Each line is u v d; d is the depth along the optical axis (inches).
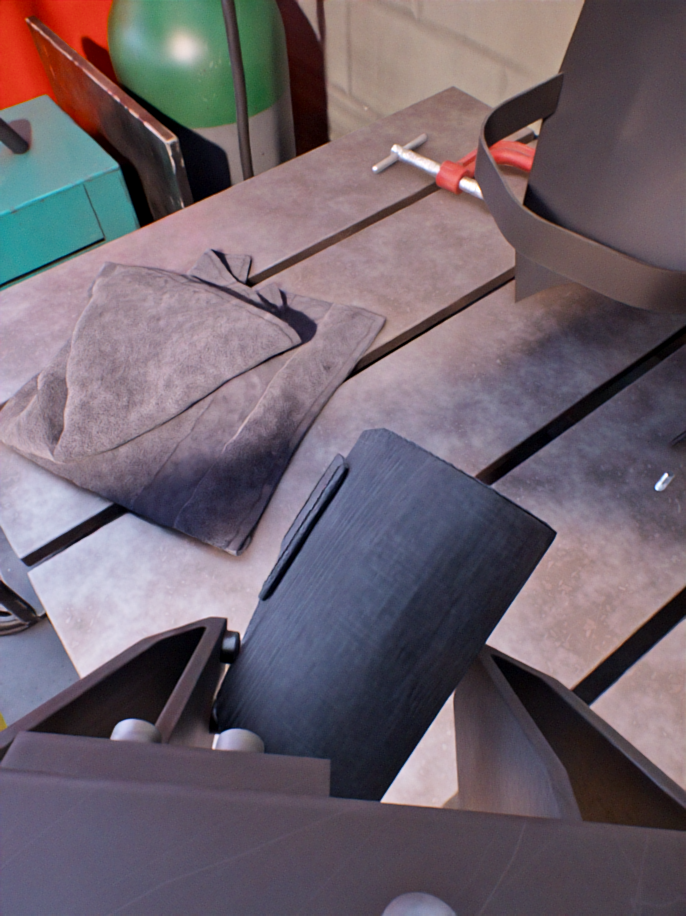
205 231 24.60
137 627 15.98
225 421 18.68
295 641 3.50
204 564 16.86
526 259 20.71
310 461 18.53
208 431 18.49
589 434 18.67
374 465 3.91
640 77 17.14
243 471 17.76
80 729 3.47
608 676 26.31
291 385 19.11
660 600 15.84
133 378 18.81
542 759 2.86
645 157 19.11
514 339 20.86
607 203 20.35
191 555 17.02
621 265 12.26
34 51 39.09
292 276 22.98
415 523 3.40
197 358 18.52
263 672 3.58
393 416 19.32
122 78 31.98
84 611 16.27
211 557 16.96
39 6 38.87
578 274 13.03
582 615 15.70
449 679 3.48
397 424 19.14
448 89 29.65
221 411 18.90
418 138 26.42
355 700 3.28
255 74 31.46
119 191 31.34
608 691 14.71
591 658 15.12
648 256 21.42
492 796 3.47
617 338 20.70
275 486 18.06
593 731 3.55
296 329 21.26
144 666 3.74
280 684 3.44
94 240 32.24
